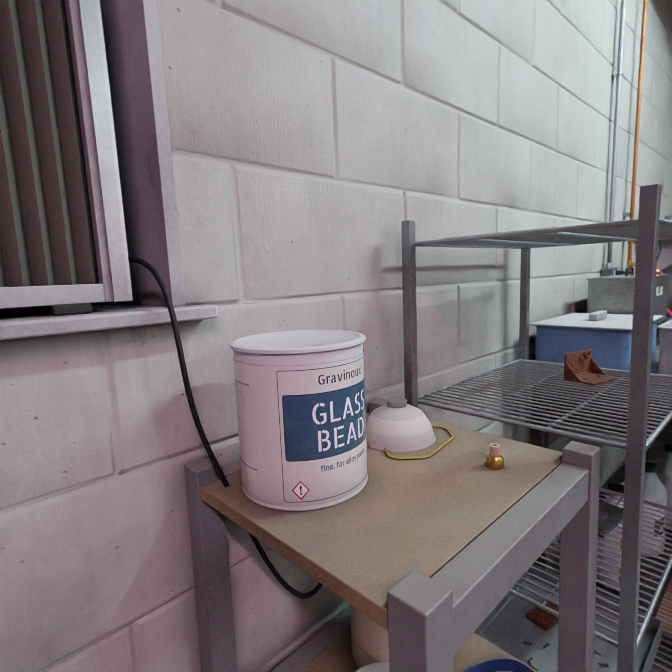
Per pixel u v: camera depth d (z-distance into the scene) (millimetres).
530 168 1329
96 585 549
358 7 790
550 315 1519
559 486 551
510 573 436
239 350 513
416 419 696
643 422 611
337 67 766
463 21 1021
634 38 1944
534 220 1372
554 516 513
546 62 1346
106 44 635
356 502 530
